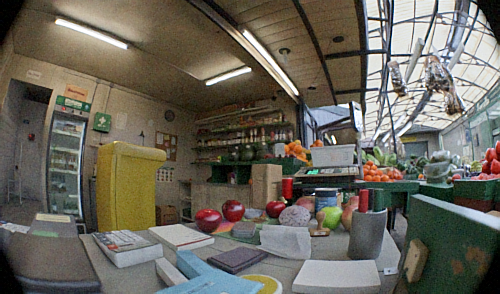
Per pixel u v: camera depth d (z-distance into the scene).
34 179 1.652
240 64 2.291
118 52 1.654
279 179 0.957
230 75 2.445
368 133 7.489
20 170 1.112
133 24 1.273
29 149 1.569
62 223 0.134
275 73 2.050
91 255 0.179
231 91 3.135
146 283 0.171
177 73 2.430
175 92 3.073
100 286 0.054
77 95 1.528
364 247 0.236
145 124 3.032
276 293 0.145
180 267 0.232
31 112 1.582
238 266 0.256
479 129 1.975
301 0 1.012
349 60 1.705
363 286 0.144
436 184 0.637
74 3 0.583
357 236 0.254
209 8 1.054
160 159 1.869
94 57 1.569
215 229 0.450
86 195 1.884
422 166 1.317
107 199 1.333
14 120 0.947
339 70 1.951
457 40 1.049
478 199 0.181
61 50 1.086
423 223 0.125
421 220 0.132
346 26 1.195
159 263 0.196
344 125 3.989
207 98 3.419
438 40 1.444
